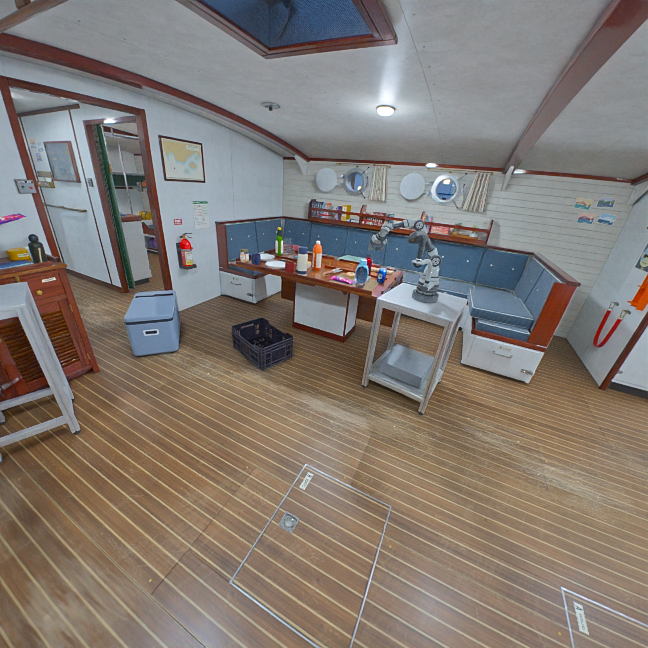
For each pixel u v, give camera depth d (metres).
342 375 2.327
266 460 1.554
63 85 1.785
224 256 3.436
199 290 3.363
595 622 0.995
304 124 2.664
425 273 1.833
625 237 2.664
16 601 0.922
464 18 0.971
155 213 2.627
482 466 1.621
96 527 1.171
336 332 2.814
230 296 3.696
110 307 3.125
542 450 1.755
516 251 3.197
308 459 1.582
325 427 1.806
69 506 1.234
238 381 2.150
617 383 2.396
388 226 1.728
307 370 2.352
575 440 1.849
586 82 1.194
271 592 1.035
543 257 2.880
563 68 1.211
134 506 1.268
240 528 1.229
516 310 2.470
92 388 1.940
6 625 0.864
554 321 2.140
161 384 2.044
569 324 3.284
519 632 0.967
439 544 1.229
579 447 1.795
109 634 0.883
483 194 3.088
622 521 1.357
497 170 3.046
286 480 1.456
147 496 1.315
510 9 0.890
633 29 0.809
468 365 2.613
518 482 1.537
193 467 1.476
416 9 0.952
